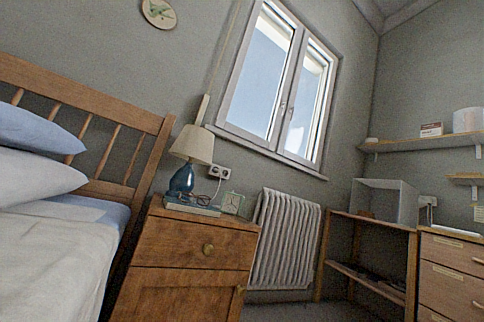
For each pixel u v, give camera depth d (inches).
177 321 19.23
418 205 43.91
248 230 23.91
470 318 25.11
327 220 53.45
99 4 29.87
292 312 41.37
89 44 28.87
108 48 30.11
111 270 19.78
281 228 40.88
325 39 62.12
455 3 59.95
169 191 27.57
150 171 28.53
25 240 10.04
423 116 57.30
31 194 14.01
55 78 23.83
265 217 41.97
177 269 19.28
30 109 25.10
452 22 58.89
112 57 30.32
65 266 8.89
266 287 38.40
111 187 26.17
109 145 26.51
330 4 64.17
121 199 26.68
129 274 17.12
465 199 43.99
